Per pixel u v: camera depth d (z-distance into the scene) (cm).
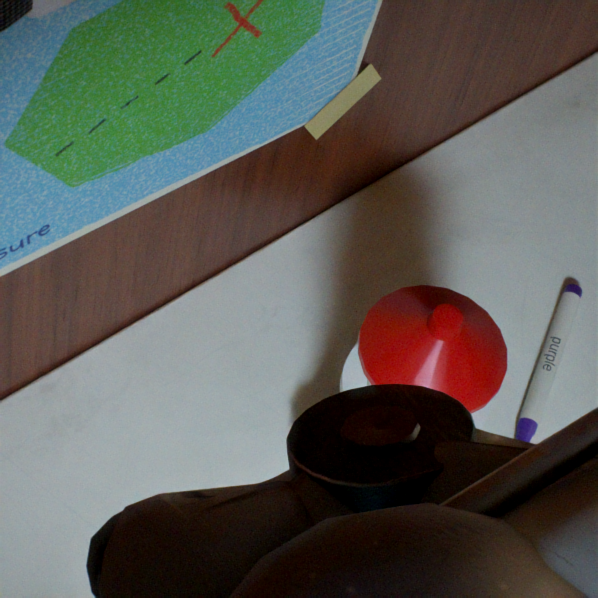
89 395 65.3
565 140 76.6
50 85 50.1
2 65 47.7
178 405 65.7
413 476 11.6
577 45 78.0
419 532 7.4
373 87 66.2
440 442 11.9
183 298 68.5
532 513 7.9
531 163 75.5
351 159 70.2
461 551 7.3
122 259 62.7
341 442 12.1
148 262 64.4
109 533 12.0
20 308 60.1
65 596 60.6
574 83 78.7
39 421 64.3
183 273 67.4
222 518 11.5
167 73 54.3
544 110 77.4
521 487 8.1
